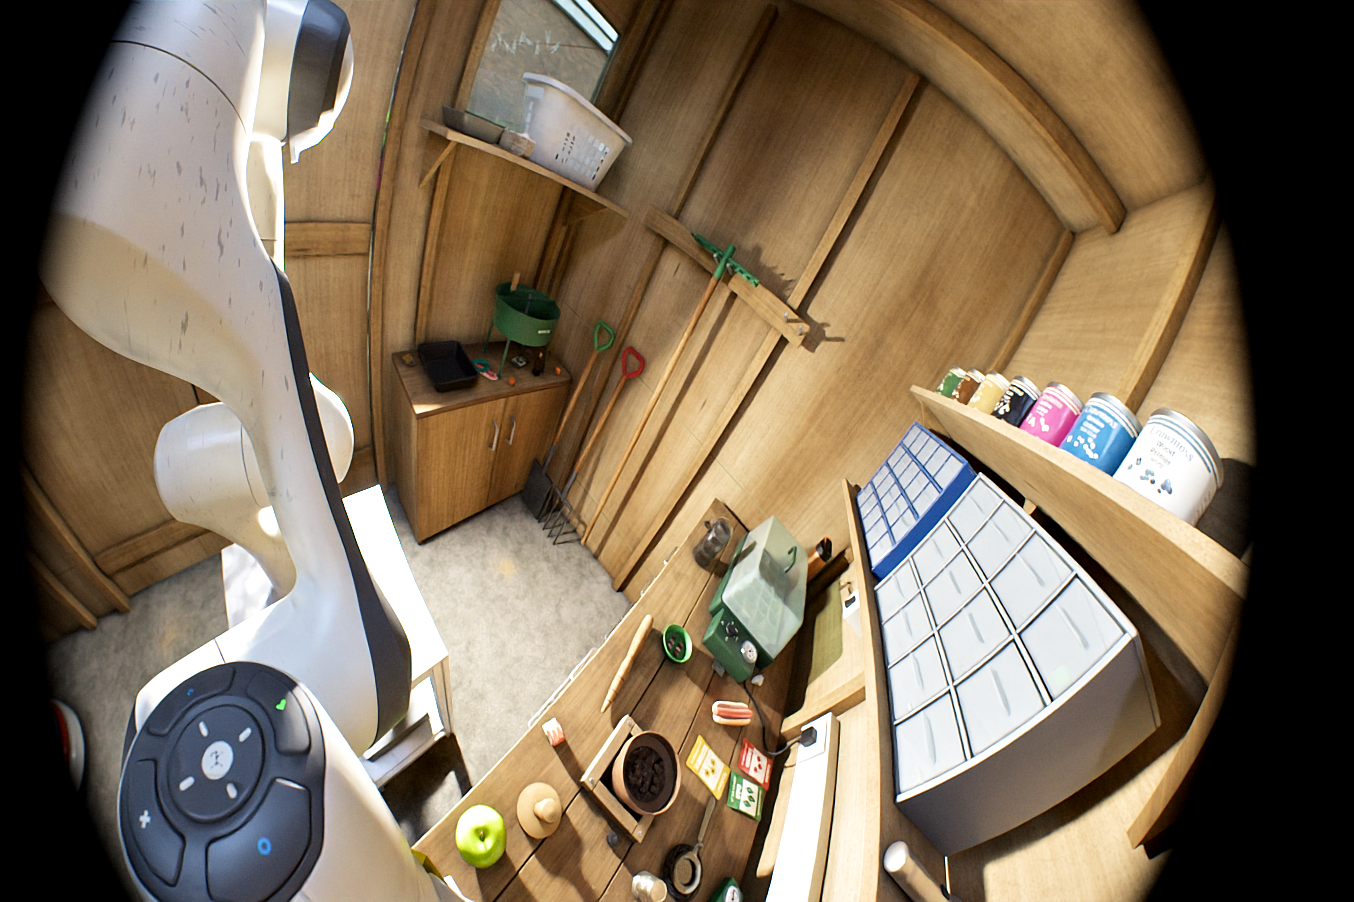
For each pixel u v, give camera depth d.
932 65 0.447
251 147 0.090
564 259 1.540
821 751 0.508
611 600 1.788
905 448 0.713
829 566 1.118
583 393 1.695
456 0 0.480
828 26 0.624
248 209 0.064
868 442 0.959
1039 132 0.246
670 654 0.719
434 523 1.355
